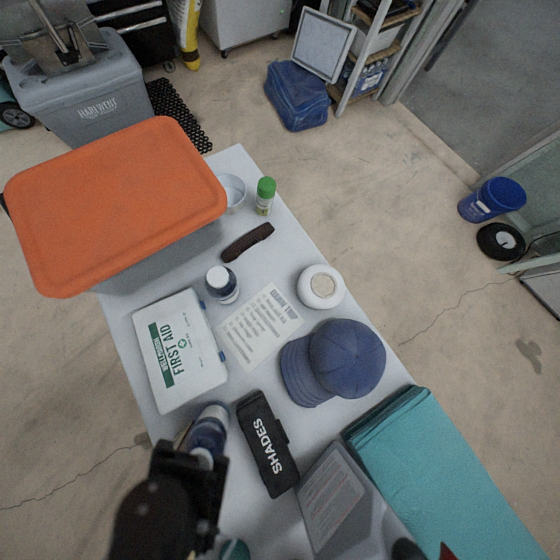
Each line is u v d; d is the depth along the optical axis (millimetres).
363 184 1659
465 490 447
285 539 467
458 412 1191
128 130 530
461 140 1832
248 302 625
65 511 1015
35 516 1006
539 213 1479
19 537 982
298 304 629
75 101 1357
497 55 2221
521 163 1374
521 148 1464
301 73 1772
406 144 1800
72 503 1024
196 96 1907
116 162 503
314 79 1690
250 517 477
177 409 538
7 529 989
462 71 2123
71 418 1130
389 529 310
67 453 1084
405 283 1417
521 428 1175
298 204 1585
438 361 1271
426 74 2093
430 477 453
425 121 1891
